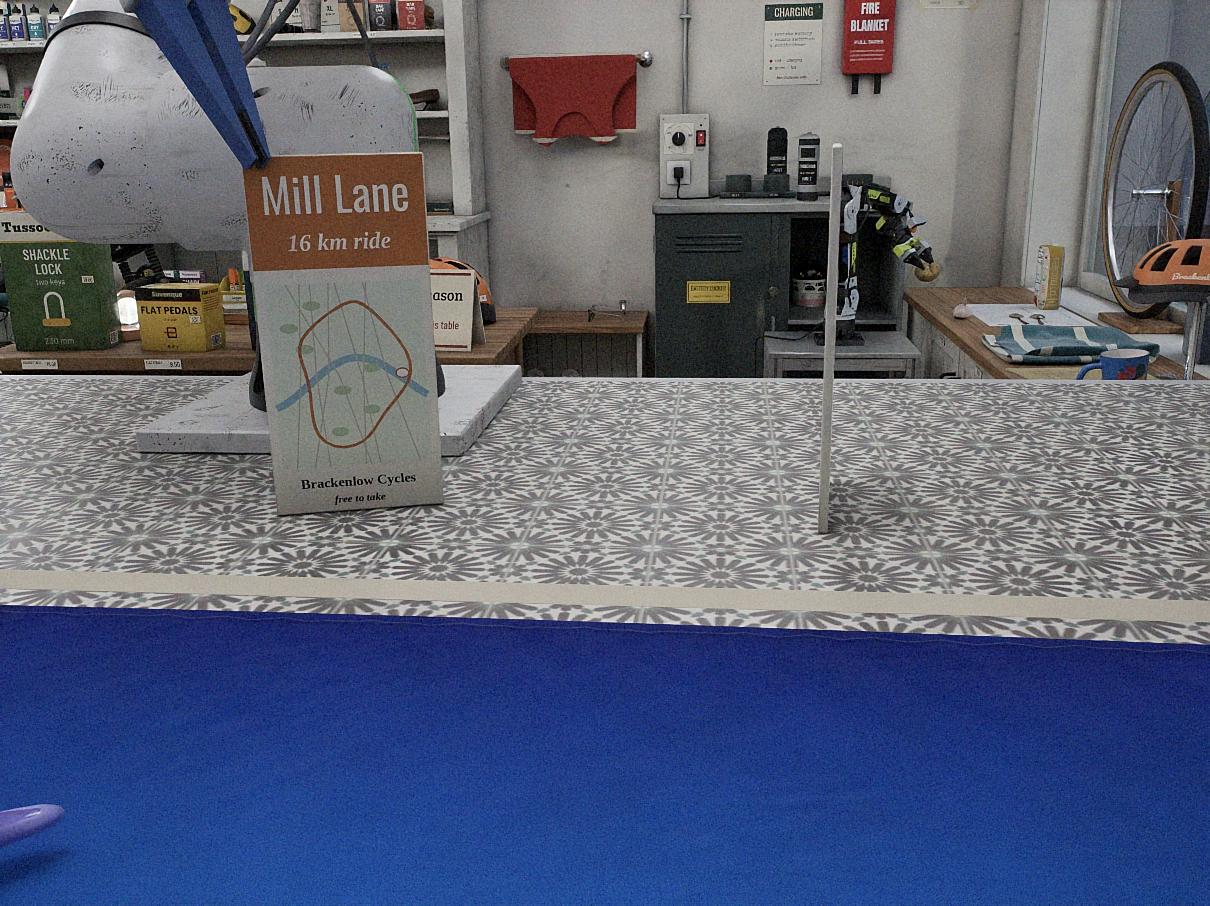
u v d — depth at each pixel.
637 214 4.382
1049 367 2.663
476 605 0.547
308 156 0.628
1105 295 3.676
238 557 0.615
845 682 0.462
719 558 0.601
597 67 4.122
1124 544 0.610
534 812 0.378
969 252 4.308
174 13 0.612
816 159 3.884
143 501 0.714
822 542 0.621
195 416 0.856
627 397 0.968
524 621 0.526
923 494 0.699
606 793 0.388
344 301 0.653
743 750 0.412
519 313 2.510
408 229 0.648
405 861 0.354
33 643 0.513
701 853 0.351
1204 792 0.382
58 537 0.652
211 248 0.875
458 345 2.083
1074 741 0.415
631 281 4.457
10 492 0.738
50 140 0.824
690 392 0.982
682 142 4.123
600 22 4.198
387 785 0.395
